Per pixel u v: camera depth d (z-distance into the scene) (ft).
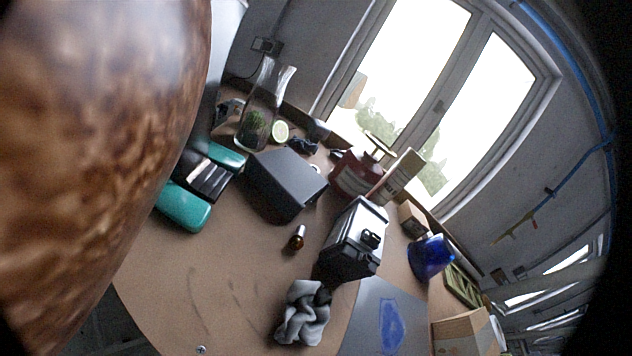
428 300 0.517
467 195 1.219
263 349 0.229
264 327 0.301
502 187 0.737
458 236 1.317
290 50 1.820
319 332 0.305
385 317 0.406
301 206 0.660
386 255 0.795
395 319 0.394
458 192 1.352
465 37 0.590
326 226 0.823
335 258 0.504
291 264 0.561
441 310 0.435
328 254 0.559
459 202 1.328
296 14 1.489
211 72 0.390
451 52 0.823
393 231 1.046
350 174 1.003
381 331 0.339
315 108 2.170
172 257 0.353
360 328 0.354
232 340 0.224
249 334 0.262
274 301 0.399
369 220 0.648
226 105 1.125
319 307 0.386
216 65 0.390
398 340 0.285
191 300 0.276
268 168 0.760
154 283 0.246
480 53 0.553
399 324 0.367
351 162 0.996
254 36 1.963
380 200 1.107
